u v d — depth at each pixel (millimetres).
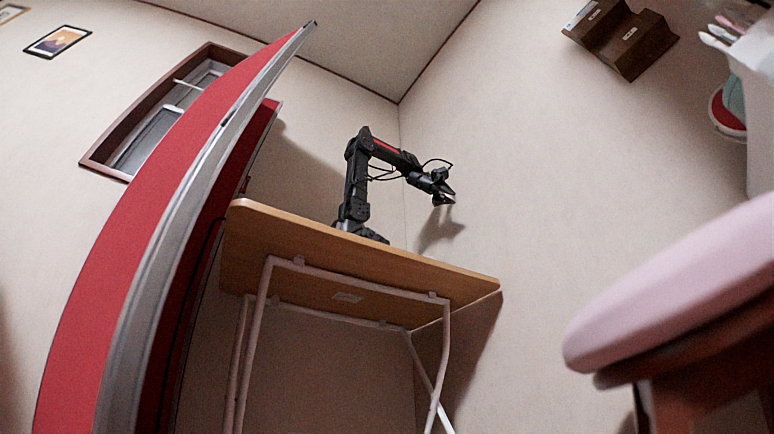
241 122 501
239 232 511
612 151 578
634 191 508
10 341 279
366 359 907
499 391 647
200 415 540
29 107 509
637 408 238
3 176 389
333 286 704
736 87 190
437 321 960
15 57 469
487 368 710
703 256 120
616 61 538
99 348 232
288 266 572
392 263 617
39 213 466
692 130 400
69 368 247
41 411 225
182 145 556
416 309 851
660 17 420
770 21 95
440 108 1459
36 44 562
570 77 743
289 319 841
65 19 720
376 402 834
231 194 858
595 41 649
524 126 878
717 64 339
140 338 236
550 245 675
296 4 1446
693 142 396
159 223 333
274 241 538
